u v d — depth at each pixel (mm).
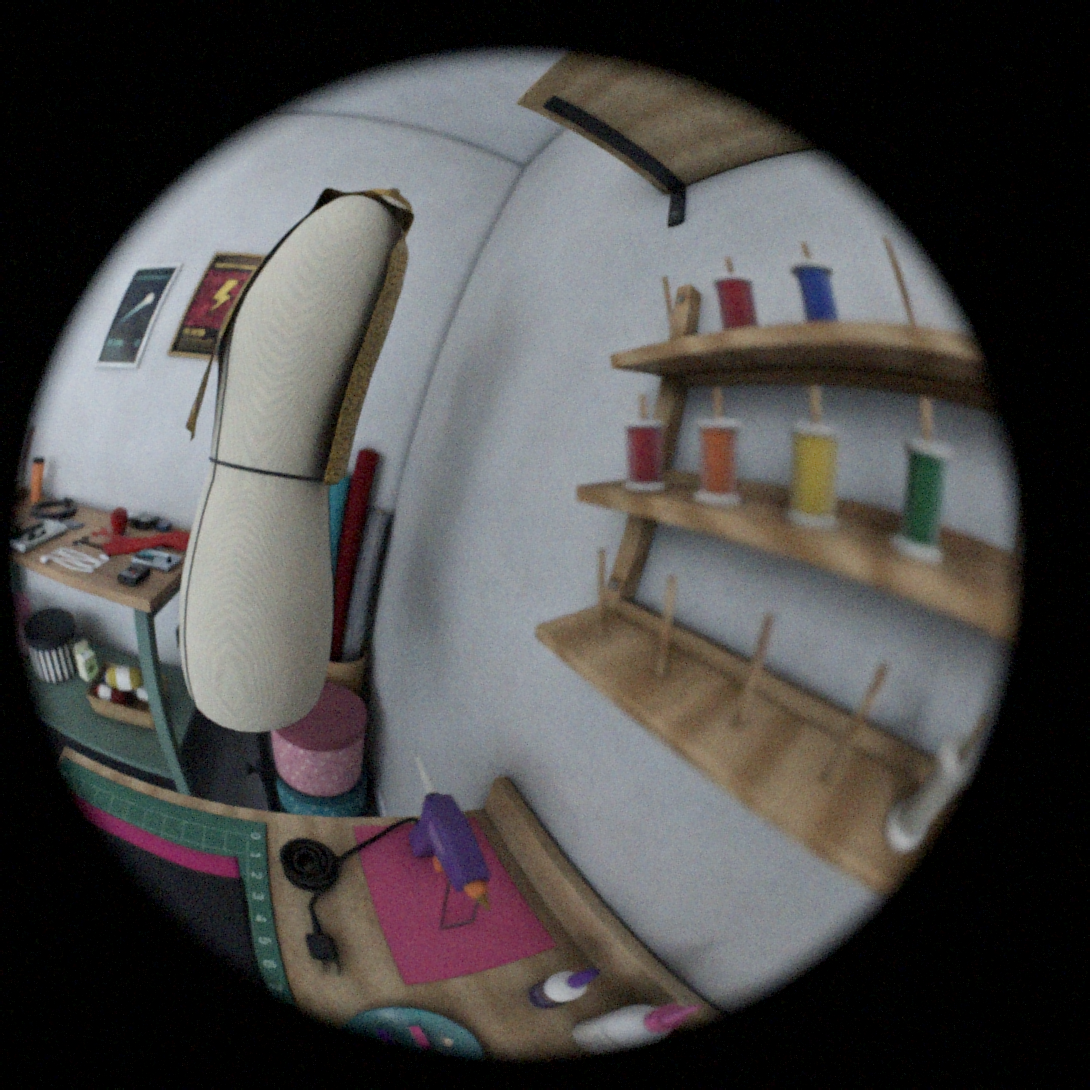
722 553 221
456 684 560
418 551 886
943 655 77
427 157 867
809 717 131
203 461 923
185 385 800
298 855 206
